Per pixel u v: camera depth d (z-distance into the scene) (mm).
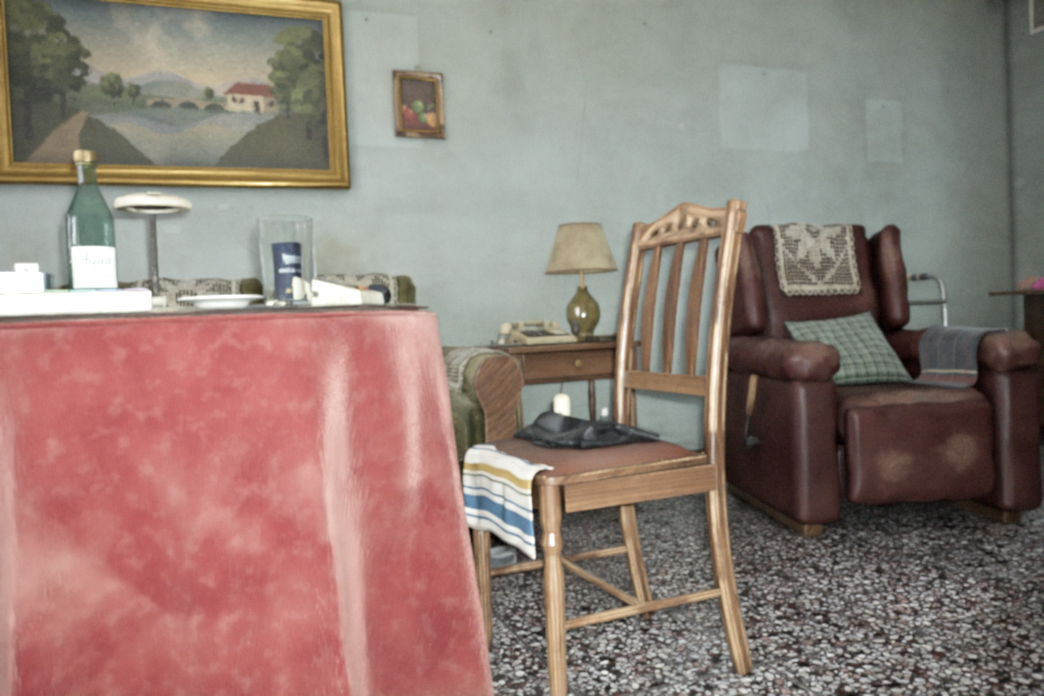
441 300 3422
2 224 2859
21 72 2866
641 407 3763
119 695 978
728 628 1601
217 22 3092
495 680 1633
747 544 2510
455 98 3436
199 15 3069
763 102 3986
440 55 3411
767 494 2739
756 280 3081
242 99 3126
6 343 934
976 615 1863
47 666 915
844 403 2540
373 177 3317
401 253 3360
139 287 2714
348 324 1119
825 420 2489
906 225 4315
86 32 2936
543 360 3046
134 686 989
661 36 3782
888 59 4261
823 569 2238
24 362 931
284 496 1045
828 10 4121
